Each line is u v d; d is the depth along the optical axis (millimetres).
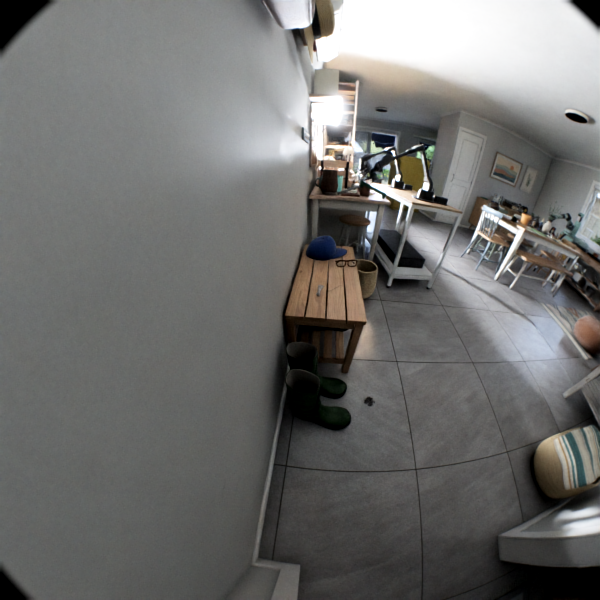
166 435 164
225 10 89
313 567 388
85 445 74
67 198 61
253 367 461
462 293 1644
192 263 209
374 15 597
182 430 192
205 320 248
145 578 63
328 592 311
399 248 1391
